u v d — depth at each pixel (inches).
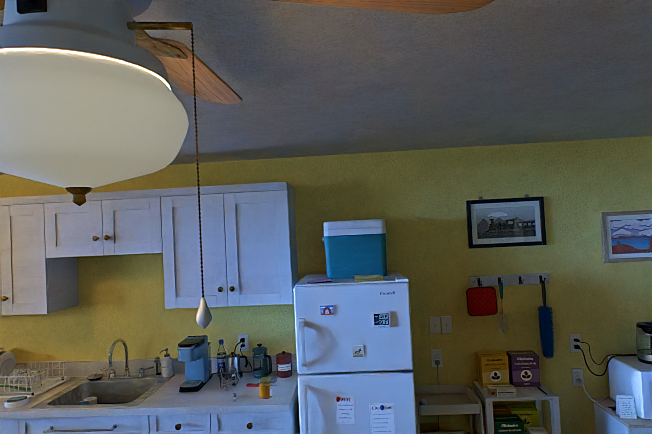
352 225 103.54
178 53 28.53
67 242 111.11
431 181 118.19
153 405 97.91
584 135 109.79
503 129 97.84
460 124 90.81
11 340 124.17
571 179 115.97
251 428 95.46
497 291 116.35
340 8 40.78
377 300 91.50
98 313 122.84
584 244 115.32
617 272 114.62
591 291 114.89
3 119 15.42
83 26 17.43
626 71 62.65
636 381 101.14
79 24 17.58
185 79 34.85
